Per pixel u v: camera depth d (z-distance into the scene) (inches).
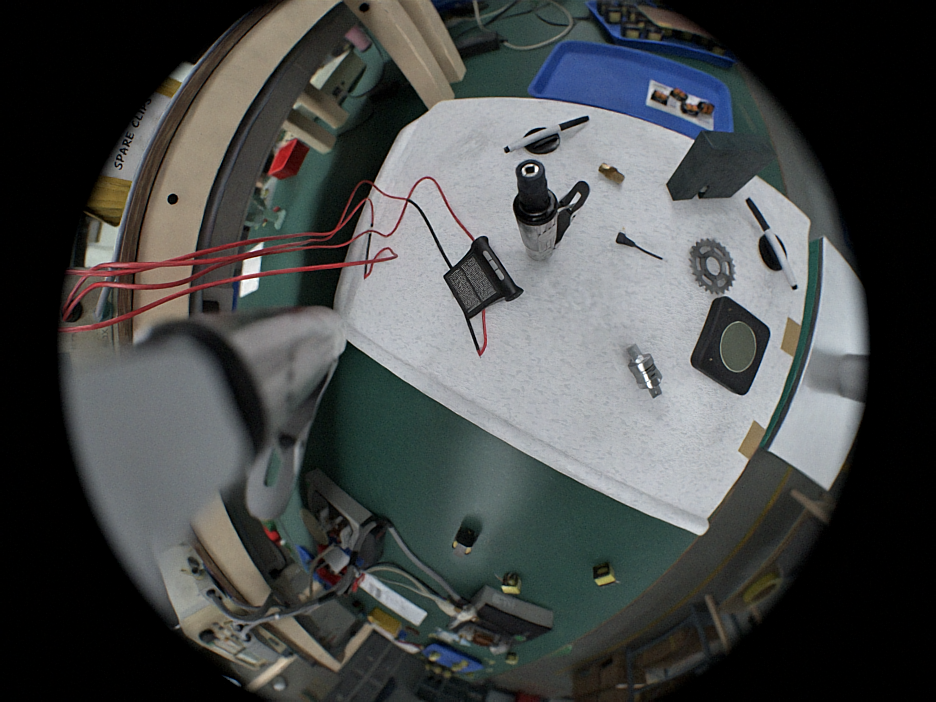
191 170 2.66
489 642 10.36
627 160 7.19
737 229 5.32
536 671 40.05
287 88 6.40
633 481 8.22
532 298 9.79
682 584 24.26
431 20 5.44
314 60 6.21
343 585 9.22
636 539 8.90
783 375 4.62
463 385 11.42
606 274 8.39
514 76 9.58
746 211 4.84
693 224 6.39
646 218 7.34
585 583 10.05
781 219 3.72
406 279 12.39
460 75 10.65
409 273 12.29
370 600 21.89
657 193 6.88
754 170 2.92
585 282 8.80
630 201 7.50
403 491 15.46
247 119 4.56
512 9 7.60
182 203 2.90
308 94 11.41
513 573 12.22
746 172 3.24
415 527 15.42
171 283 3.00
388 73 14.27
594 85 7.56
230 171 5.40
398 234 12.51
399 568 16.78
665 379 7.60
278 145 21.59
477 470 12.83
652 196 7.02
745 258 5.34
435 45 7.63
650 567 8.26
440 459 13.82
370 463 16.64
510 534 12.19
